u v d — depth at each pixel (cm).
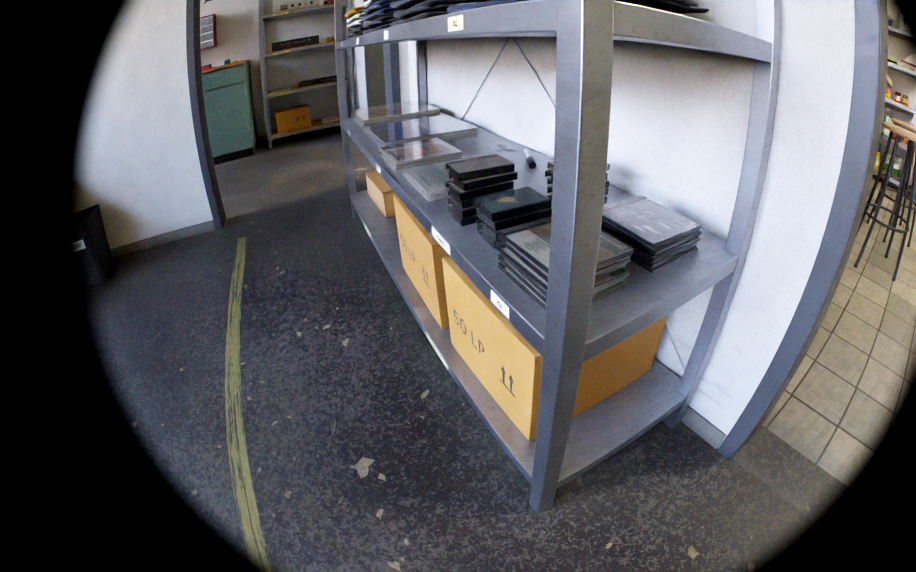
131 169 134.1
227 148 291.3
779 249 56.7
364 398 91.2
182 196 158.4
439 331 99.3
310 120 347.8
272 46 299.9
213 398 79.6
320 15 340.6
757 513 52.2
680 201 75.4
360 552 50.4
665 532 54.7
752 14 50.4
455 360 89.8
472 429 84.7
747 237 59.7
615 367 74.1
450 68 157.5
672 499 62.3
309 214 194.4
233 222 184.4
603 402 77.1
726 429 70.3
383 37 79.9
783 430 72.0
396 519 59.8
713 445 73.1
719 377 71.9
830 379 82.6
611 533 56.9
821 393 79.0
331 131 376.2
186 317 108.9
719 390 72.0
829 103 43.0
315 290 134.0
